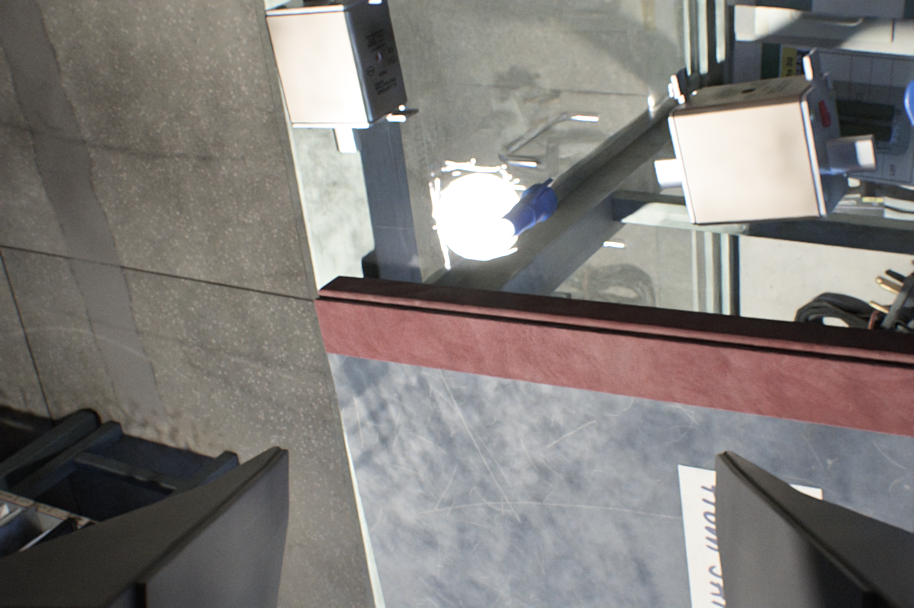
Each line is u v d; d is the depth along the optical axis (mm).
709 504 518
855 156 424
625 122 1536
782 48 705
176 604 141
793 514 159
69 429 2355
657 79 1488
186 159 1970
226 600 162
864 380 455
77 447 2321
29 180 2201
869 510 479
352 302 575
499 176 1671
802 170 423
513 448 562
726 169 437
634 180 847
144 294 2176
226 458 2229
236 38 1803
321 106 520
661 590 554
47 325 2371
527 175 1647
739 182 437
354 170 579
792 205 430
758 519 170
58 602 123
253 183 1917
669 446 515
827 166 428
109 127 2030
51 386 2456
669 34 1455
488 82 1614
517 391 545
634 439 523
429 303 554
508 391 548
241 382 2146
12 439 2622
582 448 541
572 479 552
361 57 502
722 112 429
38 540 1997
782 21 945
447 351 556
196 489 170
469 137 1668
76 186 2141
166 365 2234
